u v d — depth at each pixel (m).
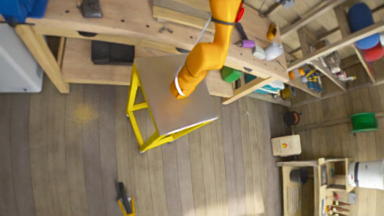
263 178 2.346
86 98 1.164
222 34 0.444
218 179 1.923
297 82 1.812
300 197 2.654
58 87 0.956
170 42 0.737
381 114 1.594
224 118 1.990
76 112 1.122
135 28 0.615
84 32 0.564
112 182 1.298
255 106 2.299
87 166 1.180
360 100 1.816
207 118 0.828
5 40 0.474
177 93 0.703
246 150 2.175
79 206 1.128
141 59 0.636
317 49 1.210
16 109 0.846
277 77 1.234
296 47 1.680
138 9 0.615
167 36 0.707
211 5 0.367
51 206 0.999
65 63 0.883
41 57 0.623
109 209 1.271
